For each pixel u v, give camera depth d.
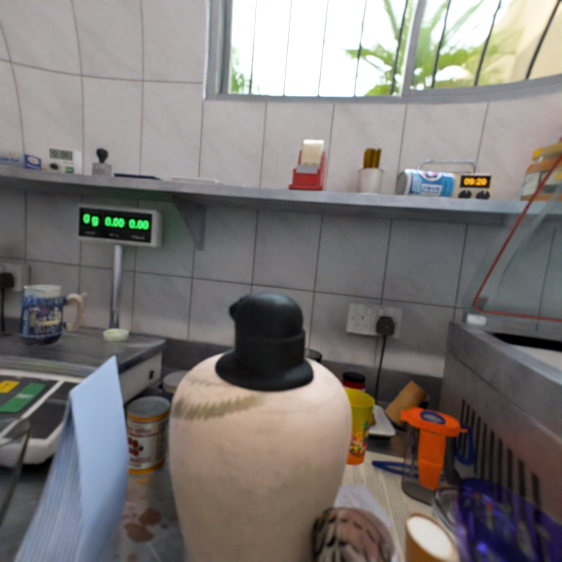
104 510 0.447
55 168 0.912
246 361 0.416
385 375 0.970
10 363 0.745
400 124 0.939
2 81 1.130
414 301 0.964
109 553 0.470
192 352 1.066
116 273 0.974
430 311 0.959
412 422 0.594
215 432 0.359
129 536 0.487
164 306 1.097
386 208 0.764
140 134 1.070
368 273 0.980
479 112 0.906
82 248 1.132
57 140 1.119
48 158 0.918
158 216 0.943
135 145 1.075
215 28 1.029
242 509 0.354
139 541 0.480
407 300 0.967
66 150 0.915
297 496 0.360
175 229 1.072
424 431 0.580
